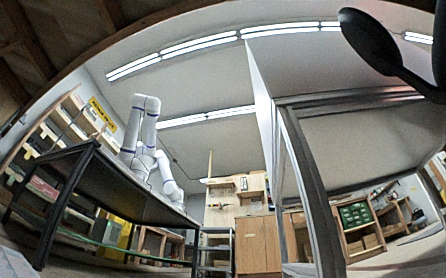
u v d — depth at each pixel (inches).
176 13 15.36
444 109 16.06
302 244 74.74
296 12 67.18
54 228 17.44
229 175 189.85
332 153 27.14
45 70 18.94
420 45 56.58
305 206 11.99
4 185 32.08
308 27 71.08
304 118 18.99
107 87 102.28
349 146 25.57
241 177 112.55
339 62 24.25
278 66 27.07
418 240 33.96
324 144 25.24
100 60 85.78
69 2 13.34
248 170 181.44
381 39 10.86
